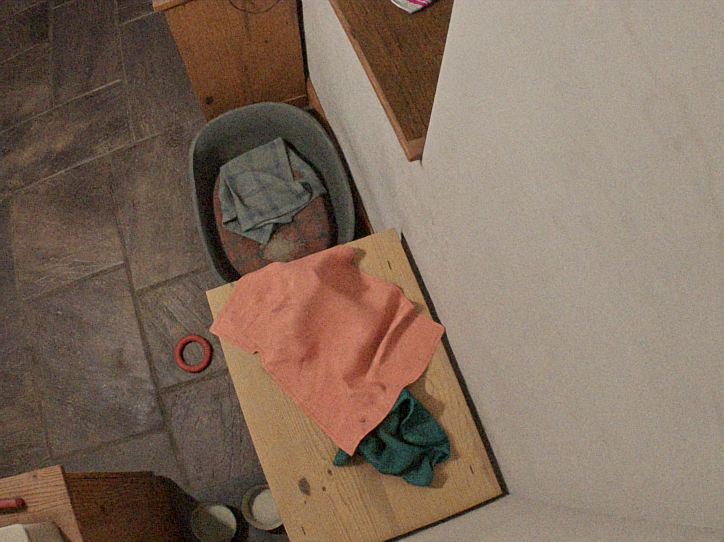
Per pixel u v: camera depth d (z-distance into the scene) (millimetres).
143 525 1533
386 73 1239
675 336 503
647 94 433
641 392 598
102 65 2585
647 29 396
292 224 2190
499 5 624
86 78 2559
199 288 2180
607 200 561
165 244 2242
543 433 980
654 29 388
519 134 712
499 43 666
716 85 344
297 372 1438
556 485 983
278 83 2261
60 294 2160
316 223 2187
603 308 641
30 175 2364
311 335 1431
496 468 1413
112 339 2099
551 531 827
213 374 2065
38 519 1108
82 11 2743
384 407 1360
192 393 2033
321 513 1318
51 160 2390
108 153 2400
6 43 2688
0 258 2215
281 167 2264
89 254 2224
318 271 1415
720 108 349
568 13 498
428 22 1299
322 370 1445
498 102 736
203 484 1915
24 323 2115
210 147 2224
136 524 1485
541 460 1033
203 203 2227
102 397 2017
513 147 743
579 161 590
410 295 1519
